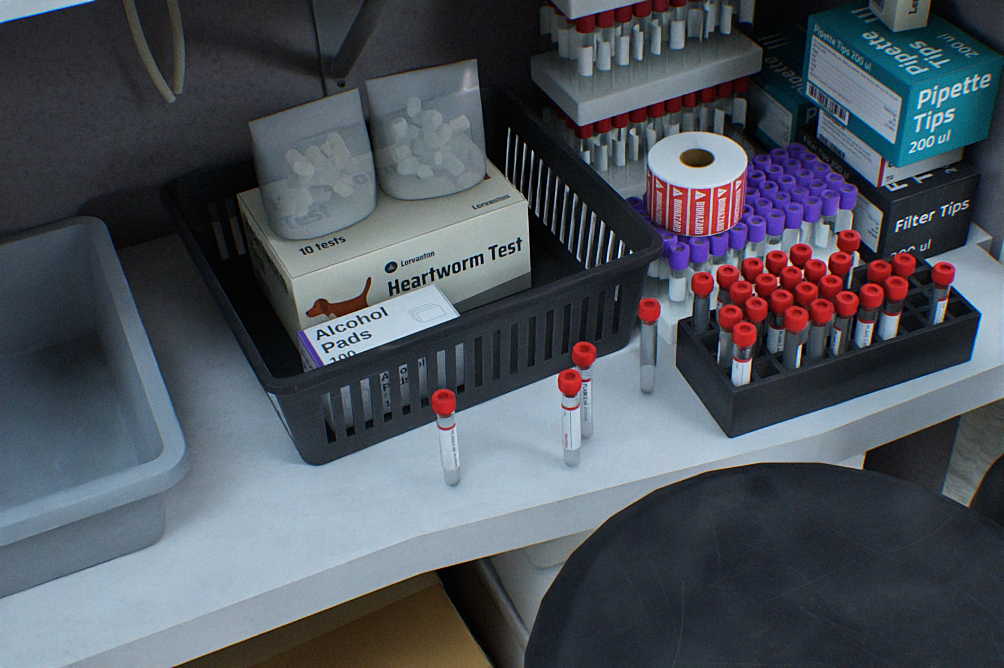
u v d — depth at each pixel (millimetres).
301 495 900
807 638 720
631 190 1121
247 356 862
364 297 977
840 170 1049
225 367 1003
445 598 1213
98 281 985
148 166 1089
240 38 1055
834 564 757
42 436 952
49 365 1011
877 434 948
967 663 702
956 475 1202
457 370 959
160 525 862
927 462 1271
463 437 934
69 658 808
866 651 711
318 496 898
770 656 712
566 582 768
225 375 996
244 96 1087
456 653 1167
